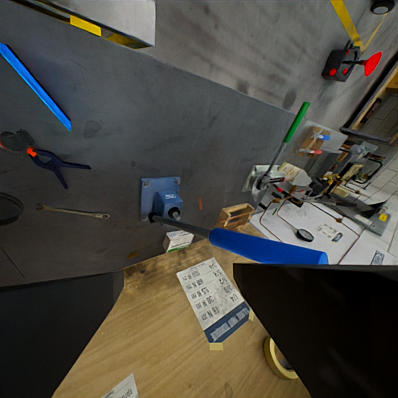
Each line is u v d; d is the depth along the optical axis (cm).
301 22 135.5
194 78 35.4
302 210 144.7
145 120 35.1
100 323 7.0
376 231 148.0
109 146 34.3
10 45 20.8
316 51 163.8
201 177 55.9
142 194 45.1
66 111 27.4
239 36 115.6
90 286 6.4
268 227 108.8
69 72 25.0
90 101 28.3
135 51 27.6
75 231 42.0
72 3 22.4
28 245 37.5
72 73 25.2
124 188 42.2
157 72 31.1
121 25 26.0
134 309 52.1
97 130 31.4
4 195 29.0
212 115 43.4
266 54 135.6
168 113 36.8
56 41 22.6
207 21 100.3
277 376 47.0
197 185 57.3
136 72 29.4
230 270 73.6
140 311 52.0
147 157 40.5
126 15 25.7
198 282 65.0
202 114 41.7
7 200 28.8
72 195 36.2
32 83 20.4
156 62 30.1
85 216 41.0
